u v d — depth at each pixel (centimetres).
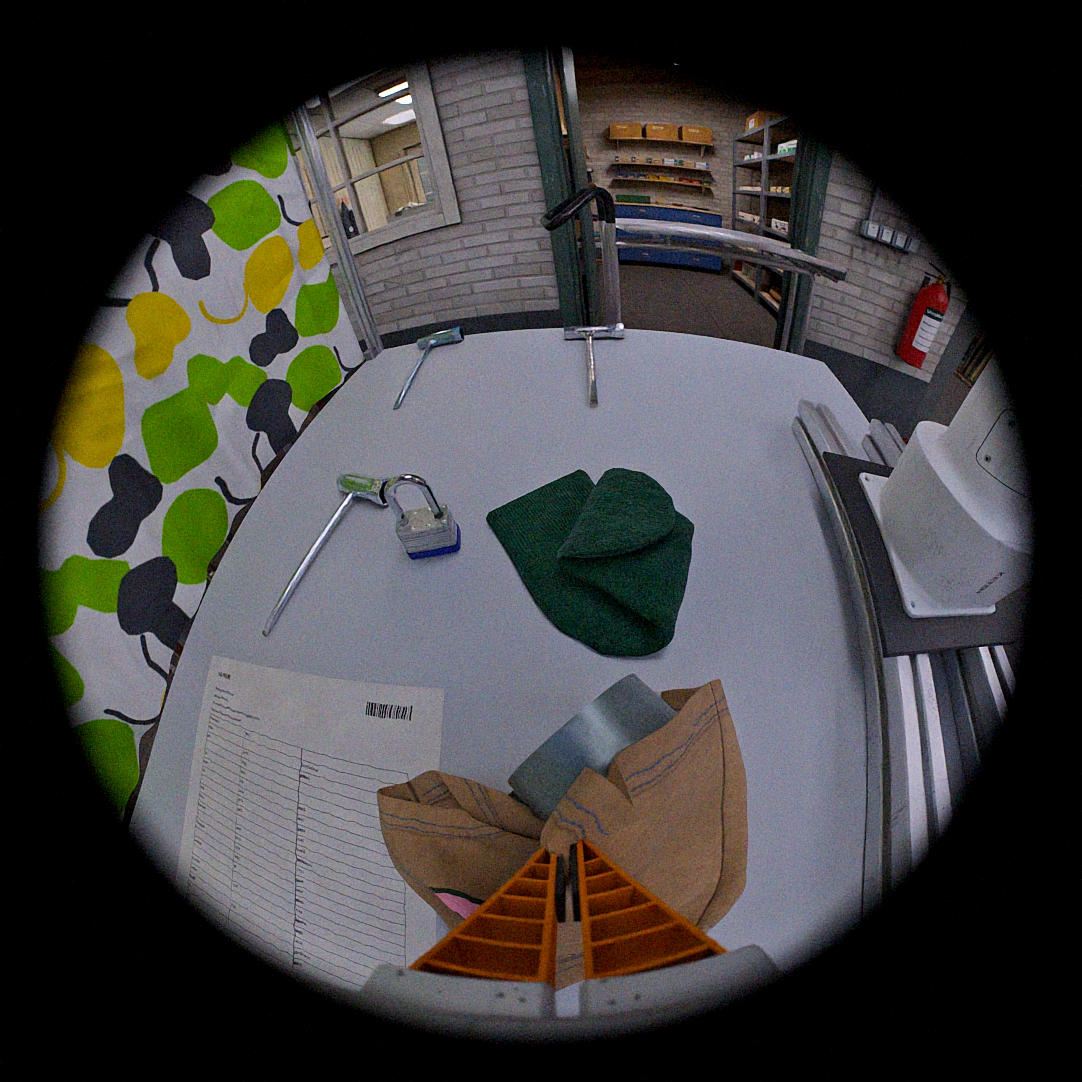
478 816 16.6
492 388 41.8
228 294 25.5
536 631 23.8
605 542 22.0
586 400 37.9
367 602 26.6
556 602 23.9
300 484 37.1
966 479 10.5
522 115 68.3
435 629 24.7
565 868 7.5
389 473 35.1
